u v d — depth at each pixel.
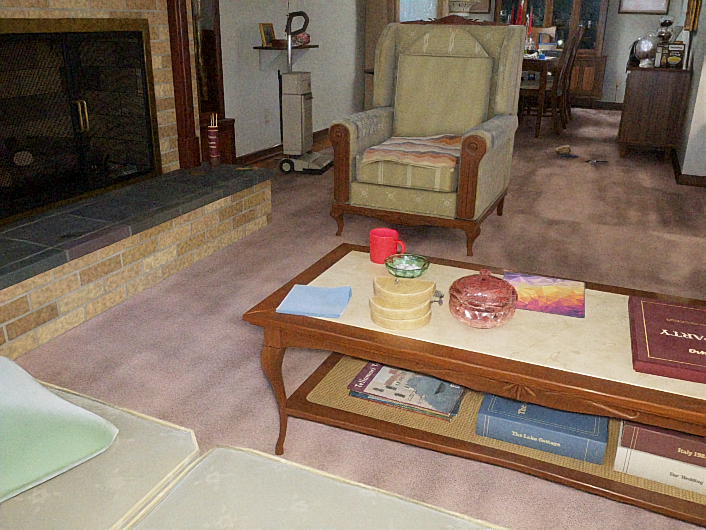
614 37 8.151
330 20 5.707
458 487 1.479
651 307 1.412
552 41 7.865
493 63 3.254
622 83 8.292
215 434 1.659
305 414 1.521
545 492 1.464
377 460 1.569
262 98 4.869
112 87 3.043
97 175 2.758
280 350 1.459
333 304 1.459
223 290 2.547
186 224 2.719
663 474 1.283
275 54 4.673
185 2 3.042
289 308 1.430
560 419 1.404
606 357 1.249
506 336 1.330
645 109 4.966
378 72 3.346
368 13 6.343
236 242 3.099
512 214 3.610
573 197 3.985
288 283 1.586
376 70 3.351
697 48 4.631
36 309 2.053
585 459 1.355
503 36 3.204
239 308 2.390
